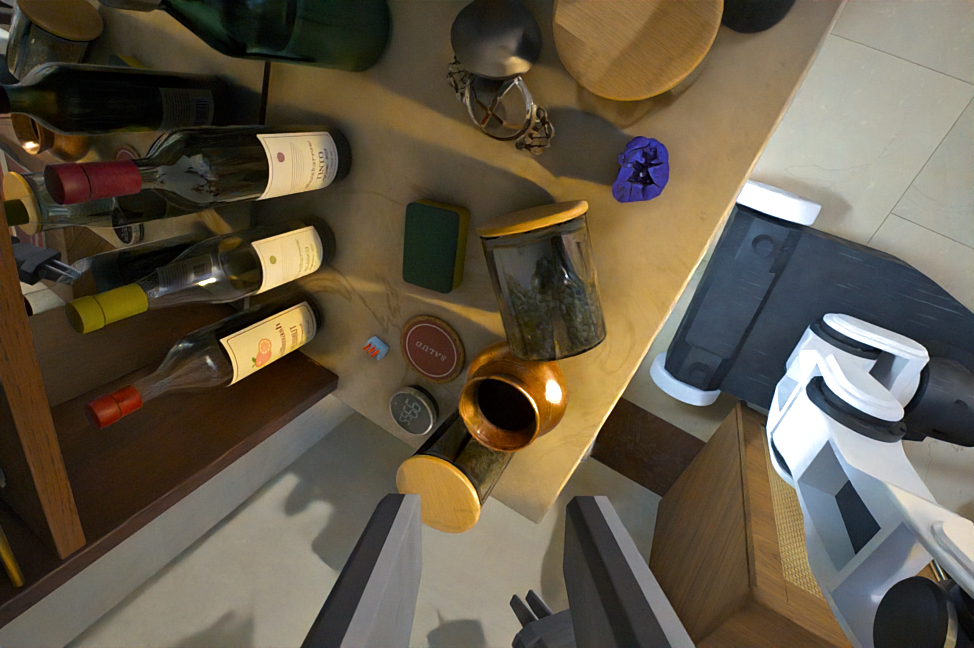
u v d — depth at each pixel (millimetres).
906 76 955
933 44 917
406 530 85
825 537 560
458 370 592
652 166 402
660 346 1414
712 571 876
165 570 879
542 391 475
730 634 731
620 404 1540
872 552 479
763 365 1142
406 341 612
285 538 1016
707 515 1039
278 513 1060
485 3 391
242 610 867
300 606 908
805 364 787
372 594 65
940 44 912
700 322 1153
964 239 1005
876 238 1082
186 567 897
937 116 955
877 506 488
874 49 963
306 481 1156
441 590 1028
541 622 649
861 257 973
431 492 509
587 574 77
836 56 997
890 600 450
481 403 554
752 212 1068
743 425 1124
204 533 965
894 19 931
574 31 294
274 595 909
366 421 1392
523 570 1133
